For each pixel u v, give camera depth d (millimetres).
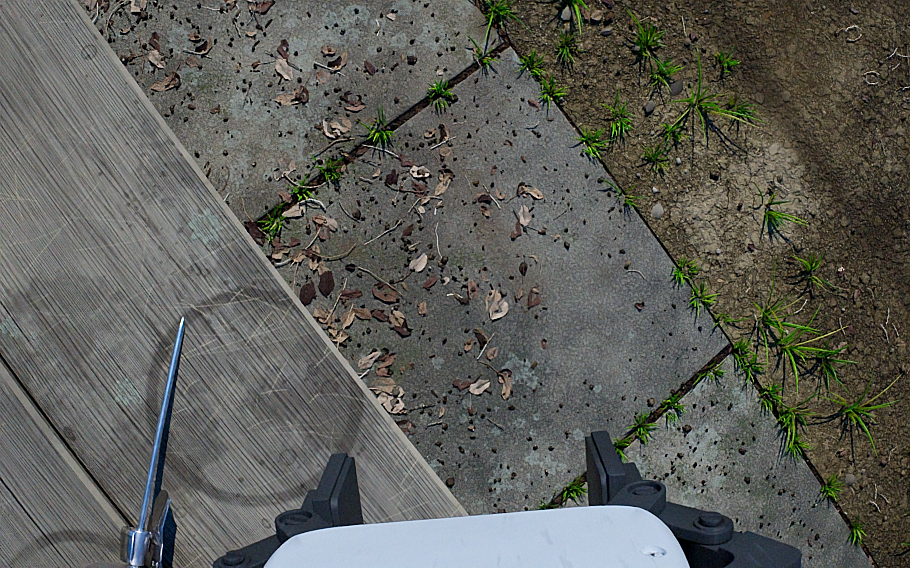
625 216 1317
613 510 204
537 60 1305
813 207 1383
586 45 1324
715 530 211
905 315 1412
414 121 1264
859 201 1401
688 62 1352
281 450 455
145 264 445
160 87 1198
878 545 1388
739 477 1340
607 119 1325
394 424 468
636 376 1312
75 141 440
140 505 440
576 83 1317
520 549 183
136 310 443
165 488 443
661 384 1319
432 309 1260
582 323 1299
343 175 1244
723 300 1343
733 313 1346
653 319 1320
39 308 434
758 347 1352
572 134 1306
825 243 1382
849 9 1410
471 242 1273
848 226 1398
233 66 1220
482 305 1273
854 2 1413
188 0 1211
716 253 1345
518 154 1290
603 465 246
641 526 192
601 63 1328
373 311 1244
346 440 461
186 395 447
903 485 1404
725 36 1368
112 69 444
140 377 443
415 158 1263
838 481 1378
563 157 1302
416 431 1251
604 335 1305
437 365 1259
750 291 1353
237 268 454
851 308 1388
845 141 1396
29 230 434
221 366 451
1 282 431
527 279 1286
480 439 1267
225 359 451
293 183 1230
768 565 194
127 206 444
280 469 454
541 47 1307
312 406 458
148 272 445
